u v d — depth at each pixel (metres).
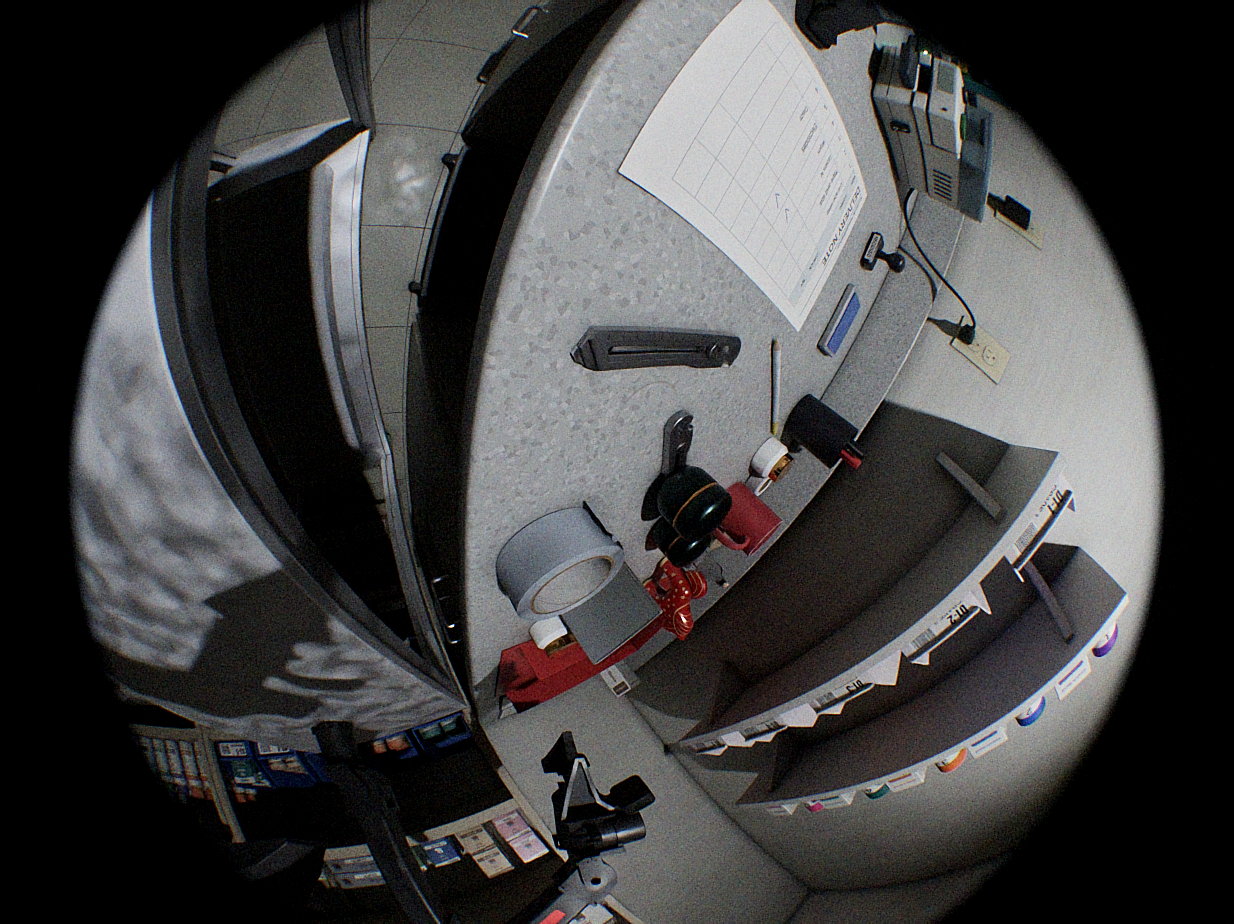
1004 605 0.240
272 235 0.209
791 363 0.330
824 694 0.394
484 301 0.134
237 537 0.072
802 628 0.609
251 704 0.110
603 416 0.213
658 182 0.110
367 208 0.424
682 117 0.082
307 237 0.274
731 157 0.110
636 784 0.289
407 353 0.798
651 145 0.092
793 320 0.267
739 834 0.711
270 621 0.104
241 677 0.094
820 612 0.575
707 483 0.289
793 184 0.140
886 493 0.454
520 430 0.180
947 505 0.356
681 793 0.872
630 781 0.298
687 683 0.913
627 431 0.240
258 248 0.201
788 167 0.126
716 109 0.081
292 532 0.125
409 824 0.393
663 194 0.116
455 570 0.439
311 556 0.144
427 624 0.541
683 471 0.299
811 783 0.400
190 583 0.050
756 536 0.442
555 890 0.153
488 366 0.141
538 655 0.427
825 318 0.306
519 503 0.222
